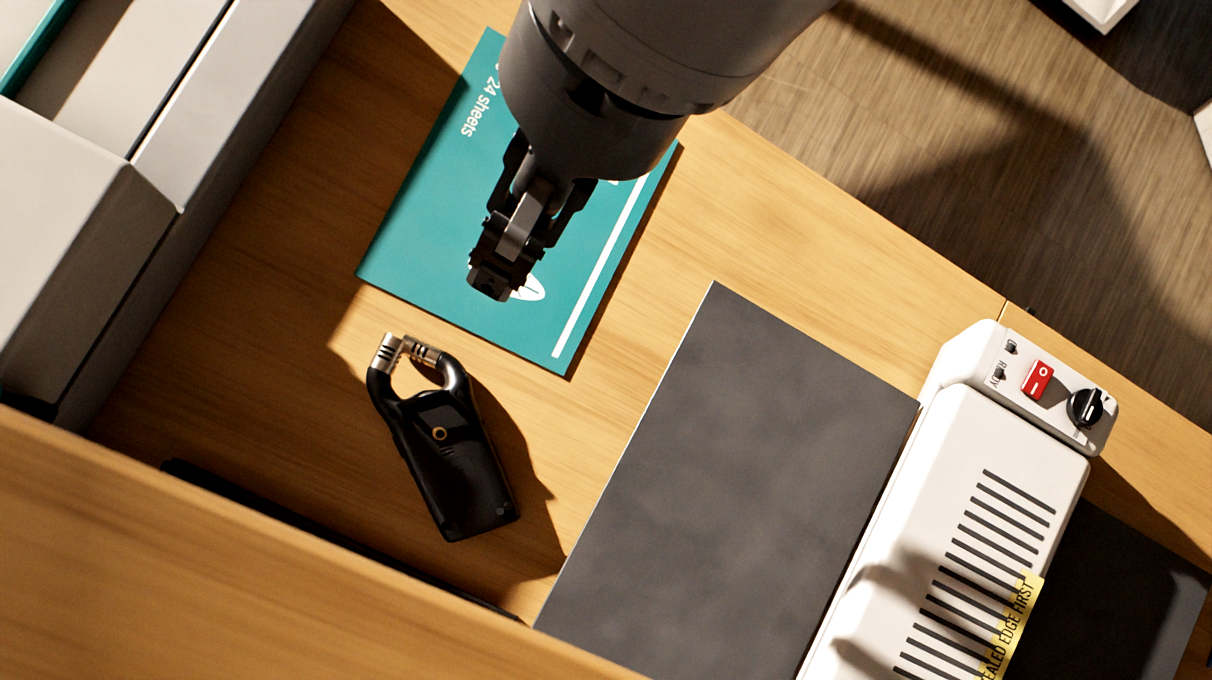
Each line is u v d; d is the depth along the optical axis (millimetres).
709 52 330
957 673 690
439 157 646
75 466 166
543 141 385
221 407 603
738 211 724
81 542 166
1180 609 827
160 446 592
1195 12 1967
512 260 413
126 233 516
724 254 721
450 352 652
